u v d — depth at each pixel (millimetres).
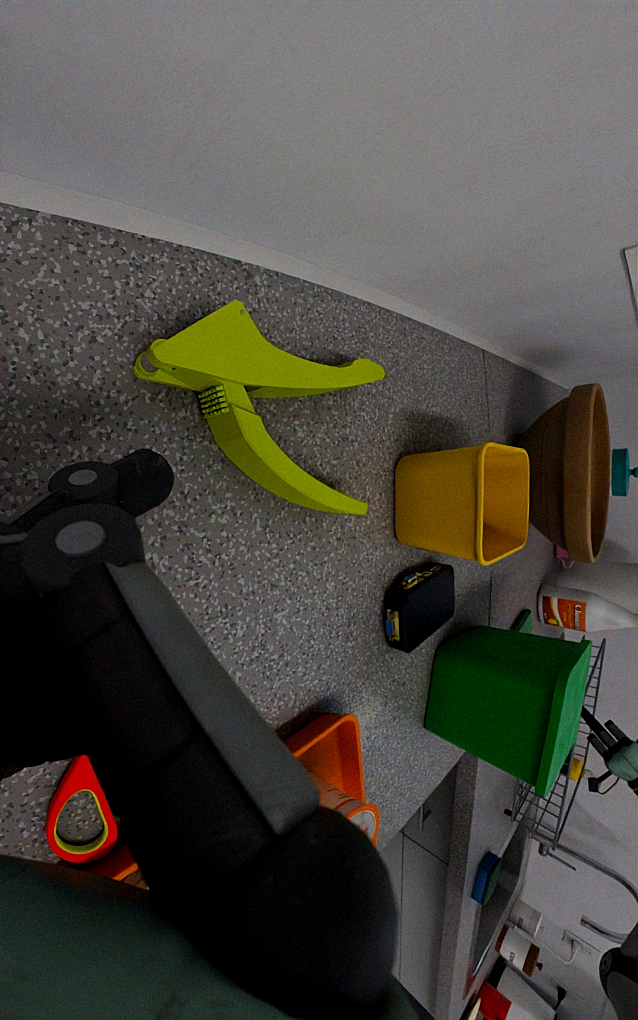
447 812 676
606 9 85
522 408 603
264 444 206
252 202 183
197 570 218
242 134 136
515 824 839
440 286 309
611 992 426
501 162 156
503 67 107
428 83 115
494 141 143
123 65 99
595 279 283
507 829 793
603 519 595
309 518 276
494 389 511
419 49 102
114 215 169
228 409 196
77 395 169
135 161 142
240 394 199
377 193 182
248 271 231
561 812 629
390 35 97
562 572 834
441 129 137
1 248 139
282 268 247
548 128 133
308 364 225
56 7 79
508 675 347
